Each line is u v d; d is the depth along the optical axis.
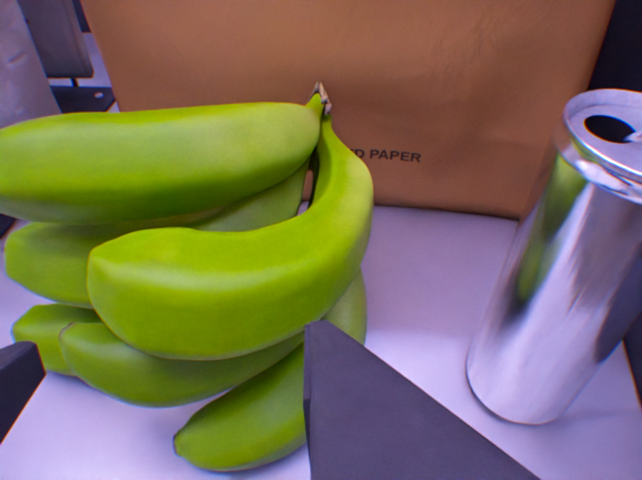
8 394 0.095
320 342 0.095
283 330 0.161
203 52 0.288
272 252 0.160
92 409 0.246
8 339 0.276
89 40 0.586
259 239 0.163
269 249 0.161
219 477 0.223
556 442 0.233
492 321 0.215
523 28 0.255
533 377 0.205
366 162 0.334
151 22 0.280
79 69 0.451
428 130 0.309
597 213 0.144
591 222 0.147
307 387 0.079
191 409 0.247
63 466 0.224
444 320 0.287
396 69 0.280
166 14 0.275
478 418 0.243
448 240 0.334
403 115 0.304
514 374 0.211
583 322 0.173
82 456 0.228
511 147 0.308
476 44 0.264
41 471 0.222
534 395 0.213
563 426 0.238
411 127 0.310
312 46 0.275
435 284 0.306
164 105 0.325
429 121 0.304
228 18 0.272
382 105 0.300
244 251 0.157
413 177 0.338
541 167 0.166
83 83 0.503
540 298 0.179
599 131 0.180
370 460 0.056
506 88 0.282
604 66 0.332
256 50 0.282
